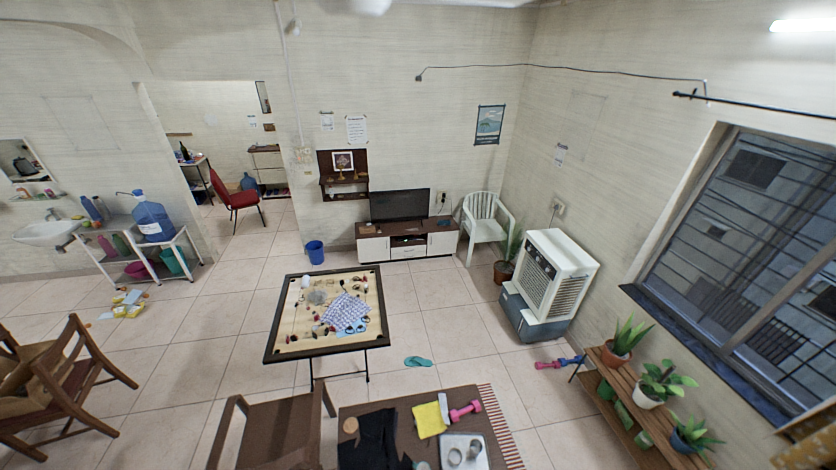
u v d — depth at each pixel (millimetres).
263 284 3347
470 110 3169
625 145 1992
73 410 1791
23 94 2435
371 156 3257
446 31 2722
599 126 2190
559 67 2540
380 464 1589
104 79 2475
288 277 2480
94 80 2467
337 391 2332
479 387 2368
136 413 2177
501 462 1611
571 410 2232
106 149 2764
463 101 3103
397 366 2518
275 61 2617
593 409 2240
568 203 2587
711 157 1595
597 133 2214
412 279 3448
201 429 2093
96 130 2666
